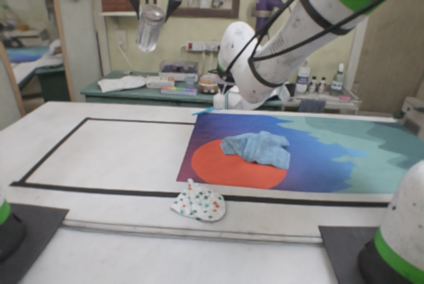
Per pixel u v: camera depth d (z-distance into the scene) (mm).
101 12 1550
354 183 751
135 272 482
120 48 1644
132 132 998
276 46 565
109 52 1683
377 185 743
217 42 1577
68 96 1601
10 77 1287
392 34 2714
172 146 911
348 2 400
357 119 1188
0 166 763
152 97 1312
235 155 868
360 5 399
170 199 667
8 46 1248
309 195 699
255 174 775
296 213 637
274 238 542
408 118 2294
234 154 874
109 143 916
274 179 756
